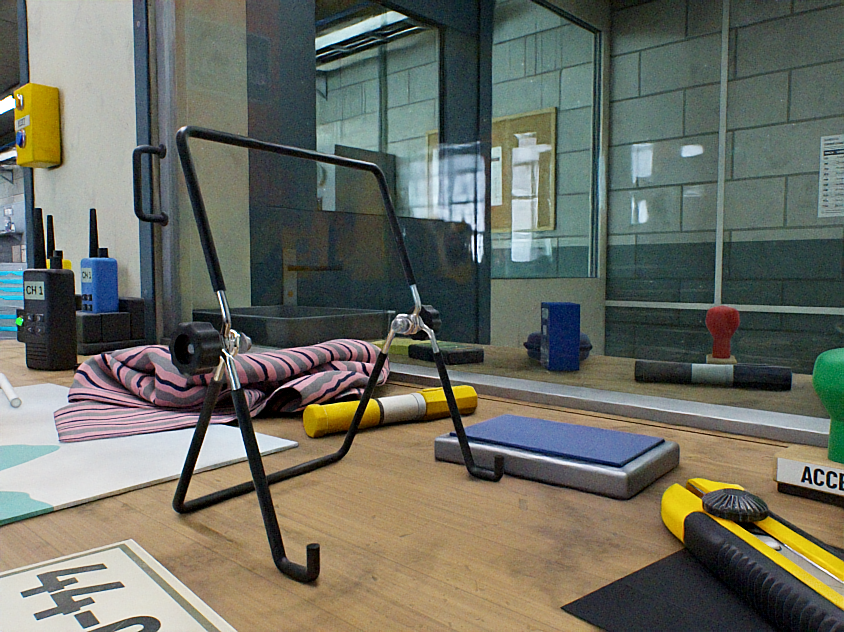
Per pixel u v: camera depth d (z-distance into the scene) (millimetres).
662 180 2911
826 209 2498
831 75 2468
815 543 236
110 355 568
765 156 2631
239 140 301
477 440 389
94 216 951
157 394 505
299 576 242
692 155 2820
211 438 440
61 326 755
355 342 642
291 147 328
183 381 500
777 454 340
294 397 536
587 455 350
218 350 258
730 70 2702
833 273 2494
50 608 222
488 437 388
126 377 534
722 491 265
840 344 2490
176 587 236
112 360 551
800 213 2558
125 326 928
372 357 646
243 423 256
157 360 510
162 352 516
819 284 2526
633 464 342
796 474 333
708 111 2768
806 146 2533
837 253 2482
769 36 2601
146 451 409
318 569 240
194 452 295
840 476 319
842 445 323
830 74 2470
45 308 749
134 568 251
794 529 248
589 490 339
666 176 2898
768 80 2610
